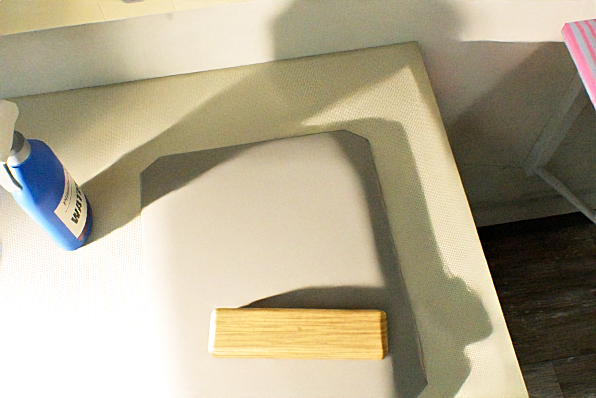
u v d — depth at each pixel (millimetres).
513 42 985
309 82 908
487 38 966
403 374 704
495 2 897
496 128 1216
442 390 708
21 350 742
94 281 778
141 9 751
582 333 1629
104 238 804
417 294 760
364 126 871
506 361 724
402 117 876
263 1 825
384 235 781
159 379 709
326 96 896
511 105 1150
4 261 794
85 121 887
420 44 954
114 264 788
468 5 894
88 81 911
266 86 907
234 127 876
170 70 918
